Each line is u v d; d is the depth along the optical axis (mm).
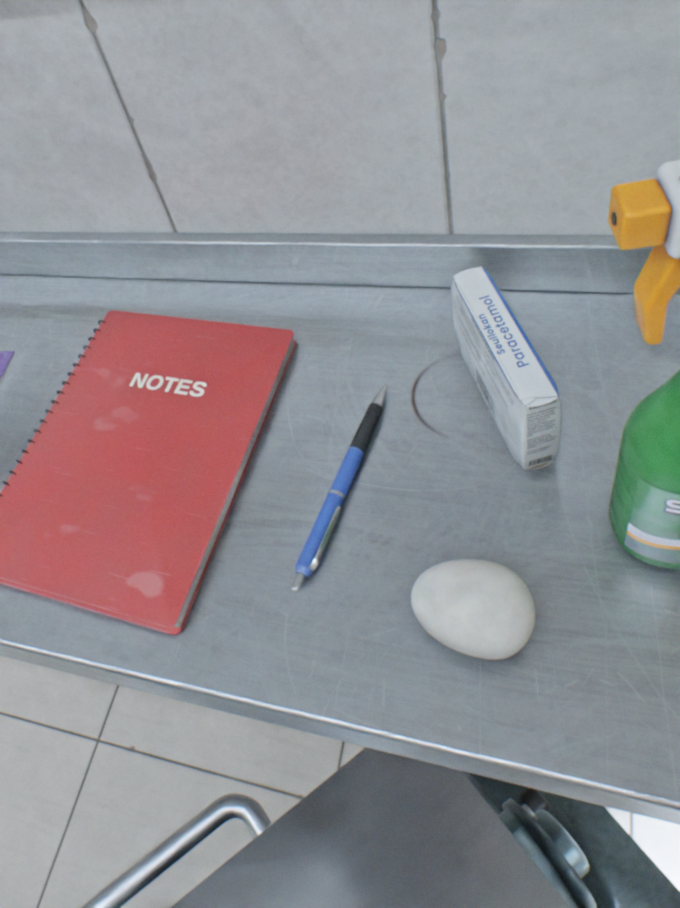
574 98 420
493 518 423
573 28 392
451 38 413
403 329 523
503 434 448
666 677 354
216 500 459
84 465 501
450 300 529
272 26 437
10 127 554
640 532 367
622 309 489
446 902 547
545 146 447
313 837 592
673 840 1045
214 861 1162
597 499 415
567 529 409
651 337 281
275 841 597
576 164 450
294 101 471
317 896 568
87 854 1211
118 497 478
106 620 441
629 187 246
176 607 422
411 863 567
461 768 371
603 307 494
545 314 501
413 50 425
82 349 588
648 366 459
